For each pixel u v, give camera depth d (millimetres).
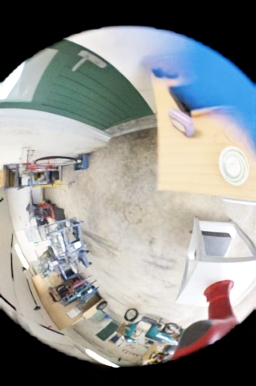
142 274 1351
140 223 1261
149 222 1188
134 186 1244
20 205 3445
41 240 4352
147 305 1397
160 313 1217
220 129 153
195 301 298
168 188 270
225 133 147
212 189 200
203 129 183
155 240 1167
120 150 1291
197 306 757
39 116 483
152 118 868
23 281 1263
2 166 1051
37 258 3990
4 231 1555
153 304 1300
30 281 1916
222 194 184
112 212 1513
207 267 289
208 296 229
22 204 3561
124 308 1970
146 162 1114
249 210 495
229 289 159
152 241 1192
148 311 1412
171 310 1059
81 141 1131
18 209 3326
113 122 1001
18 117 315
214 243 580
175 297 1026
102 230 1720
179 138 229
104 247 1777
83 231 2155
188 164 229
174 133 233
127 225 1383
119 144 1287
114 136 1311
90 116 821
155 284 1230
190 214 908
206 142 188
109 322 2941
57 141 973
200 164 210
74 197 2173
